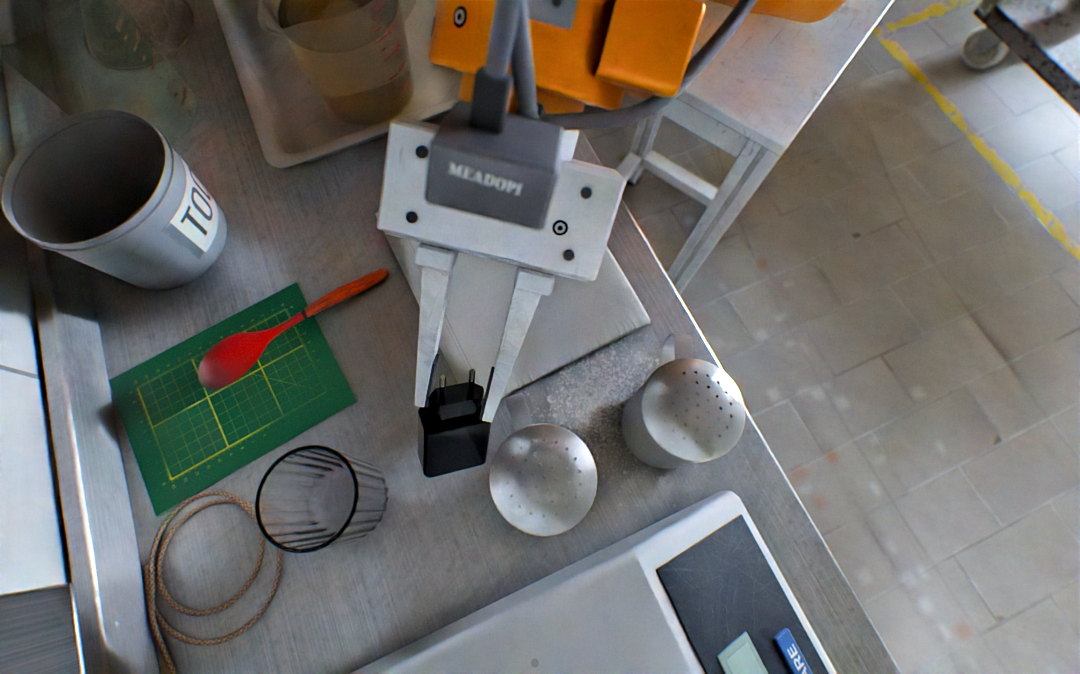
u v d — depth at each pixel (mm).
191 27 599
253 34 596
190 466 433
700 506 378
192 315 482
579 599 325
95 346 462
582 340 462
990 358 1335
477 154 163
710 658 318
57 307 436
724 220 732
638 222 1477
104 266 428
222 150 544
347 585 405
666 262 1436
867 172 1527
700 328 1369
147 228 409
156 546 413
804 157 1546
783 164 1539
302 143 545
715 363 462
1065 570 1168
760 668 325
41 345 421
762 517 419
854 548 1187
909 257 1433
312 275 495
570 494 336
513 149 169
